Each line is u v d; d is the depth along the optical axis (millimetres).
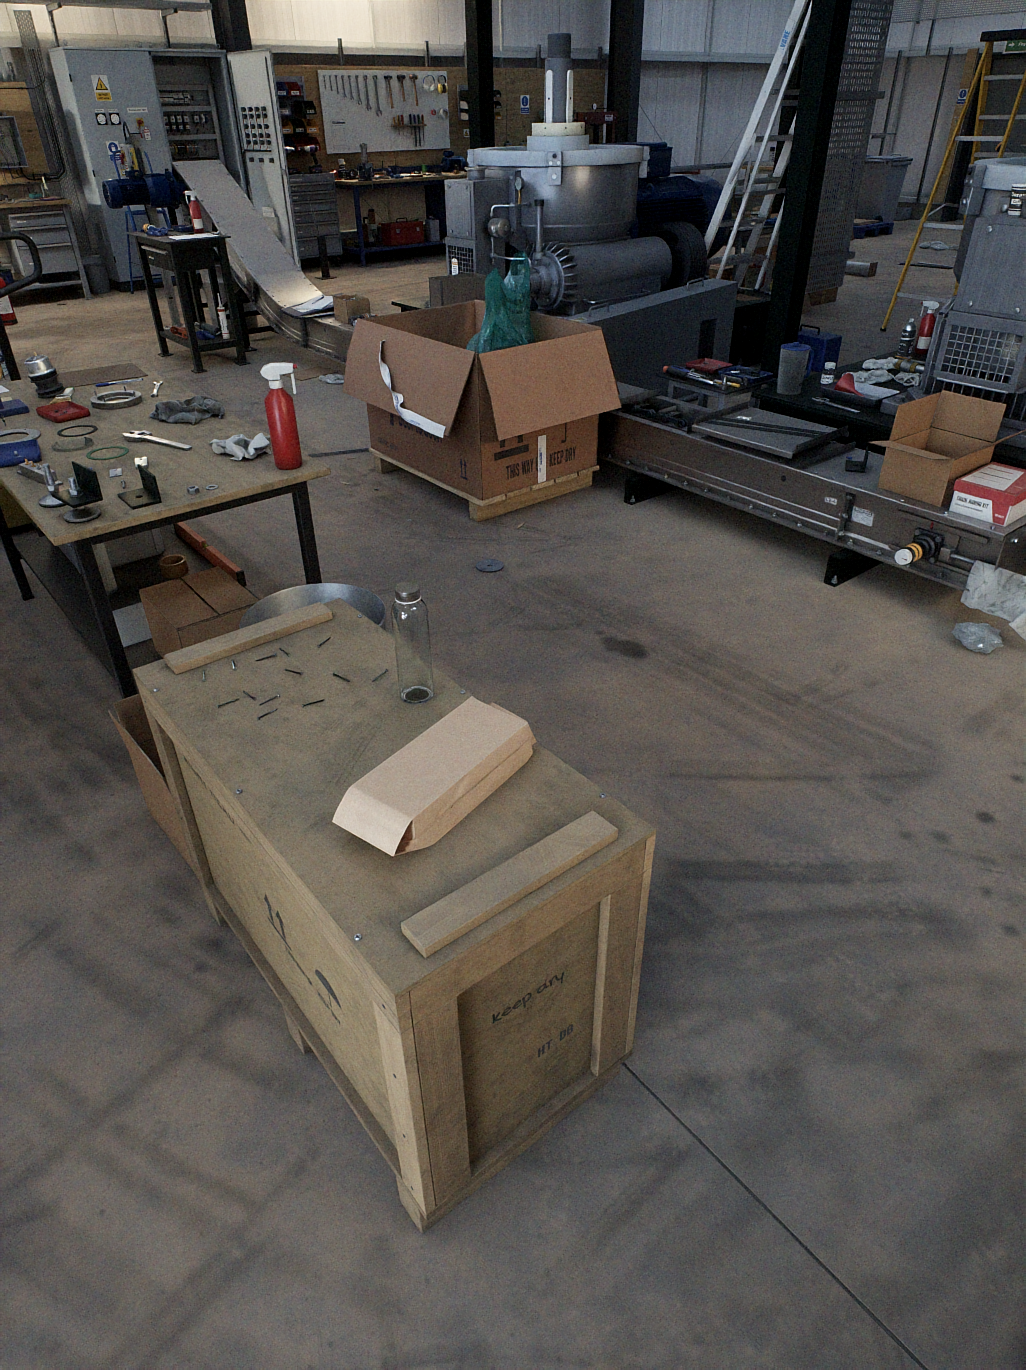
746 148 5431
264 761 1436
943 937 1928
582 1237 1427
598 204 5124
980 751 2477
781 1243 1415
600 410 3849
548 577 3442
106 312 8285
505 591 3348
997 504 2850
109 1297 1366
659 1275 1379
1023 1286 1358
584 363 3791
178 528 3270
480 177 5056
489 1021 1261
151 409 2752
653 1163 1525
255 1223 1453
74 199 9009
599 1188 1492
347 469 4524
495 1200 1478
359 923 1145
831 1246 1410
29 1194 1498
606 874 1251
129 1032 1761
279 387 2164
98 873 2133
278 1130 1586
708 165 13354
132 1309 1351
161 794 2077
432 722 1520
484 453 3731
